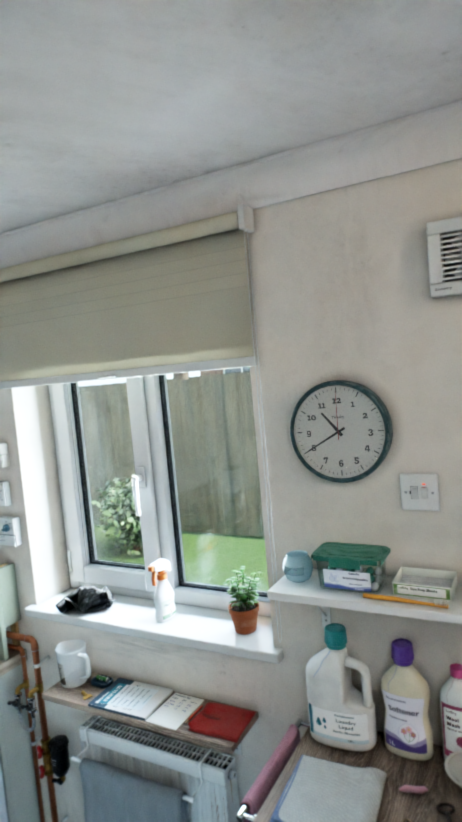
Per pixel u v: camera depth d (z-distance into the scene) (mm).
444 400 1253
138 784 1595
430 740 1291
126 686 1746
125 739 1713
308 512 1440
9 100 949
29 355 1831
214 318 1488
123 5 734
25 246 1782
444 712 1268
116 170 1306
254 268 1439
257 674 1565
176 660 1698
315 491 1424
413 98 1073
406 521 1322
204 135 1156
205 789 1576
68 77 894
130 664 1789
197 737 1486
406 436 1301
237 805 1595
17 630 2024
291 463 1448
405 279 1266
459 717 1246
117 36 799
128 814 1613
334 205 1325
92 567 2019
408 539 1325
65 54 831
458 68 974
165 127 1103
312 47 870
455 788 1202
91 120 1047
